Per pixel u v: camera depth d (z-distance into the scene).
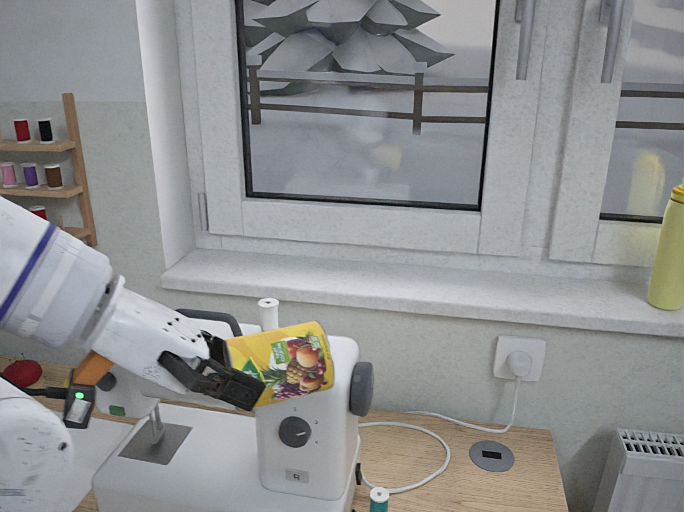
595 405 0.963
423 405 1.039
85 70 0.930
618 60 0.850
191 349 0.476
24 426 0.295
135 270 1.063
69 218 1.051
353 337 1.015
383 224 1.037
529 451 0.897
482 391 1.001
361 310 0.990
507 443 0.917
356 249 1.090
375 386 1.046
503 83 0.900
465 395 1.011
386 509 0.758
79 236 1.002
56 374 1.103
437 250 1.034
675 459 0.862
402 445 0.914
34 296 0.414
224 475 0.735
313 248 1.109
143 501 0.716
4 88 0.976
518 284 0.987
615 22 0.784
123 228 1.033
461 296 0.940
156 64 0.949
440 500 0.800
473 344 0.969
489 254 1.016
